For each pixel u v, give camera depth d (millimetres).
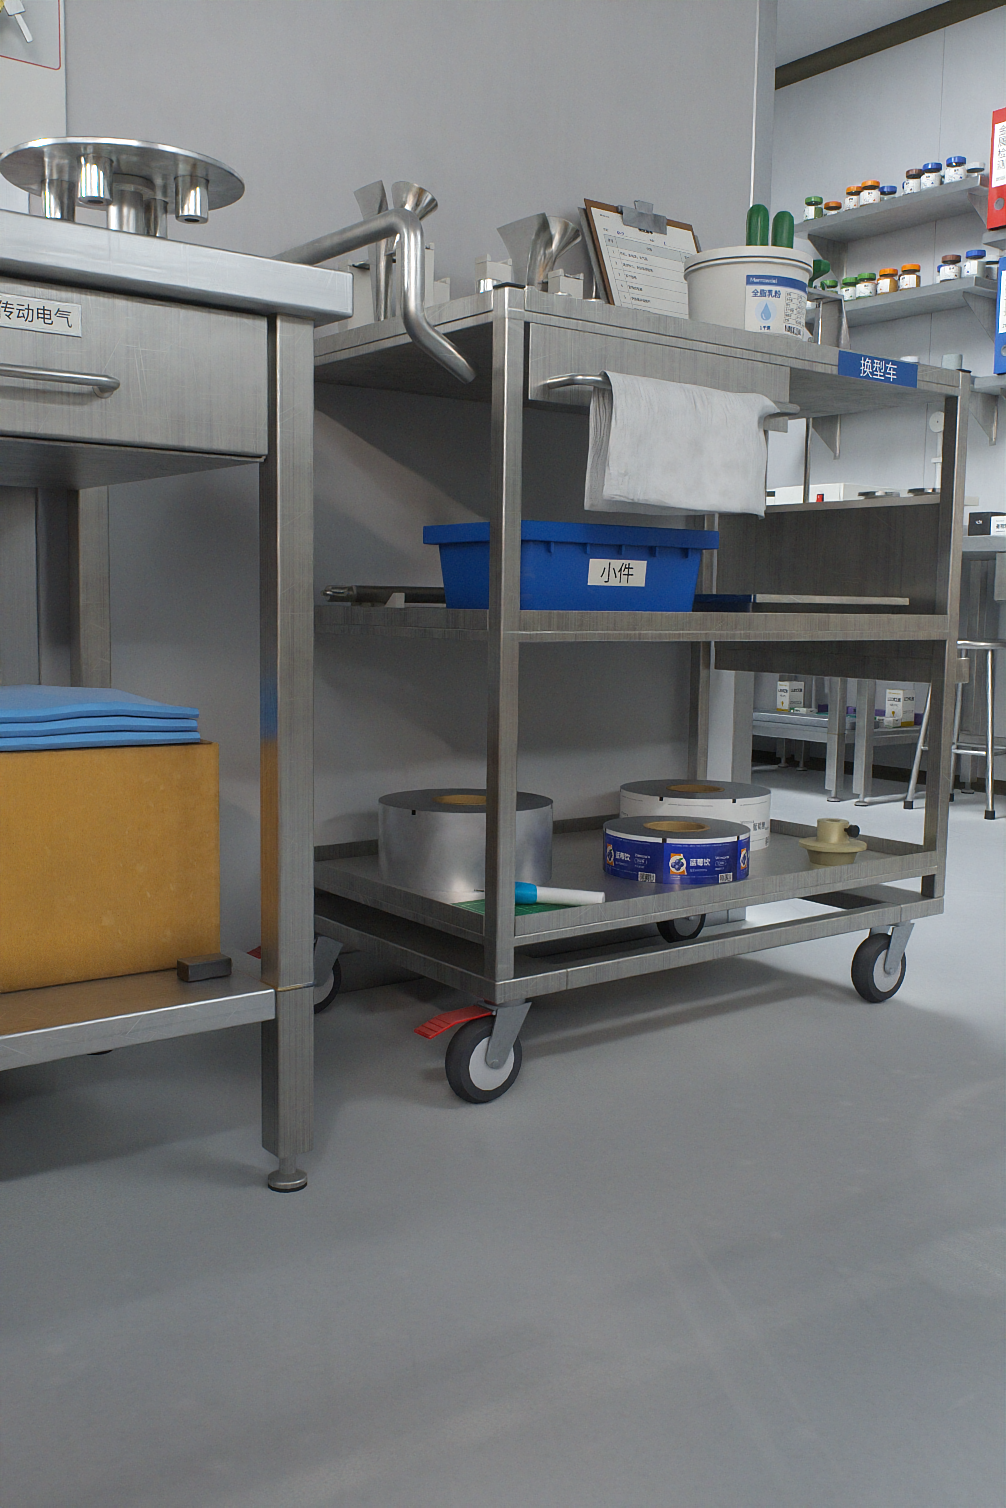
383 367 1729
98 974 1309
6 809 1245
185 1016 1238
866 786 3942
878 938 1965
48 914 1276
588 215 2069
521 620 1470
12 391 1096
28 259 1064
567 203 2098
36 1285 1133
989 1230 1261
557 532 1544
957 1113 1553
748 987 2053
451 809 1748
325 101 1839
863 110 4554
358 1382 1000
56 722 1263
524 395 1943
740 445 1528
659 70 2182
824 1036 1824
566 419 2136
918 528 1983
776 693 4986
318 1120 1502
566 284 1832
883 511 2029
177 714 1323
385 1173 1366
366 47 1868
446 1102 1562
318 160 1841
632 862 1822
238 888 1872
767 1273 1173
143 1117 1503
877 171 4523
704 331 1591
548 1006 1941
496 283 1519
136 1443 924
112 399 1145
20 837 1254
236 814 1859
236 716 1846
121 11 1665
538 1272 1169
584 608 1597
